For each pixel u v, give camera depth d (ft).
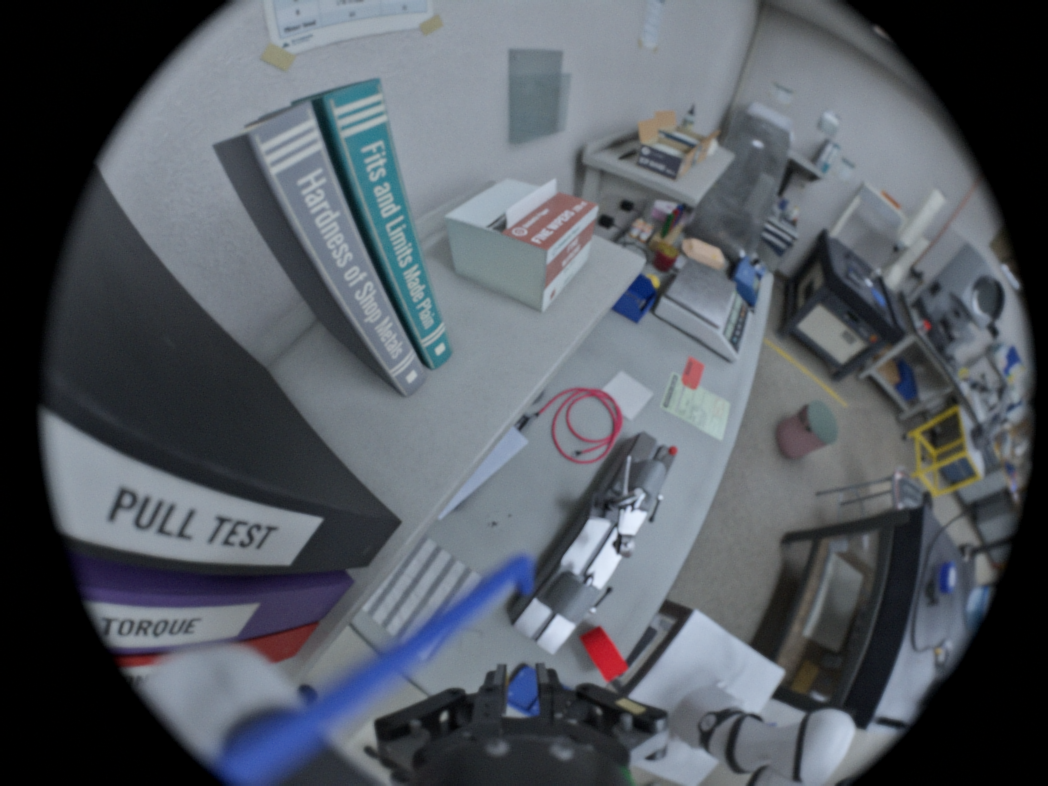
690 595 4.136
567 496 2.234
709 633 1.625
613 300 1.131
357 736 0.727
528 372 0.930
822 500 4.861
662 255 3.316
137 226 0.289
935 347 3.811
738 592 4.103
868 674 1.159
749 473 5.181
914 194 3.022
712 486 2.292
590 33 1.094
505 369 0.932
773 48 3.089
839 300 5.002
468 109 1.045
